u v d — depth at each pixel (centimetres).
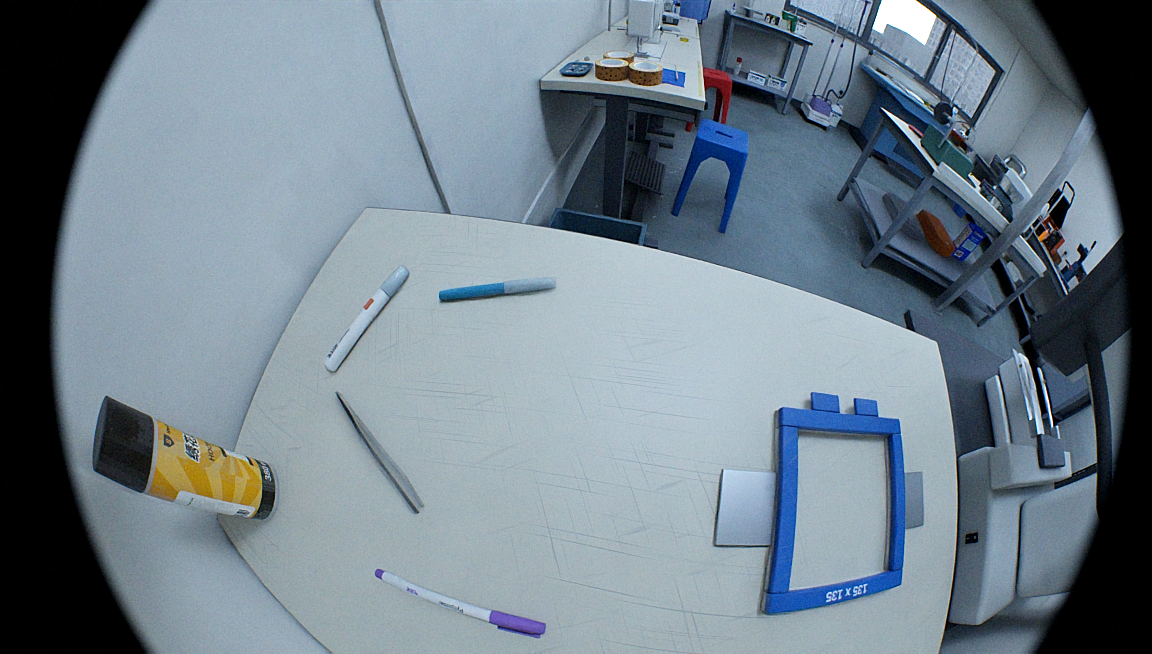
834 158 214.4
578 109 134.4
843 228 164.6
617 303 30.4
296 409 24.3
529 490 22.3
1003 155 133.8
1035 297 113.6
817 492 21.2
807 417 23.1
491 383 26.5
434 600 16.8
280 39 15.2
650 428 24.7
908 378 25.7
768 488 21.4
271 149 21.5
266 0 10.2
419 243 34.8
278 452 21.8
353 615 15.5
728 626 16.6
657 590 18.5
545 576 19.1
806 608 15.3
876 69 182.5
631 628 17.1
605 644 16.5
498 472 22.9
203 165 13.2
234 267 21.0
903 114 174.6
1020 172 106.7
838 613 15.3
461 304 30.4
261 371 27.0
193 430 15.7
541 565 19.6
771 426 24.4
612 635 16.8
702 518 21.1
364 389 25.8
